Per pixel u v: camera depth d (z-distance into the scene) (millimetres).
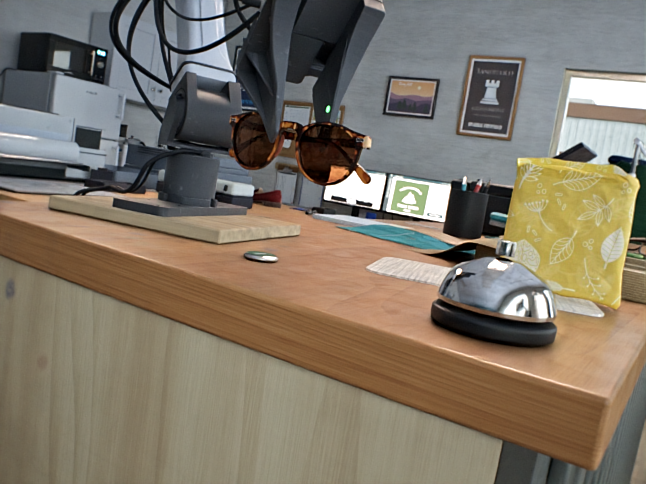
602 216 583
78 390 519
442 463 349
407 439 361
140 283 470
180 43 736
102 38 4633
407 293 505
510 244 403
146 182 2874
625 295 701
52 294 537
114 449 496
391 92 4951
